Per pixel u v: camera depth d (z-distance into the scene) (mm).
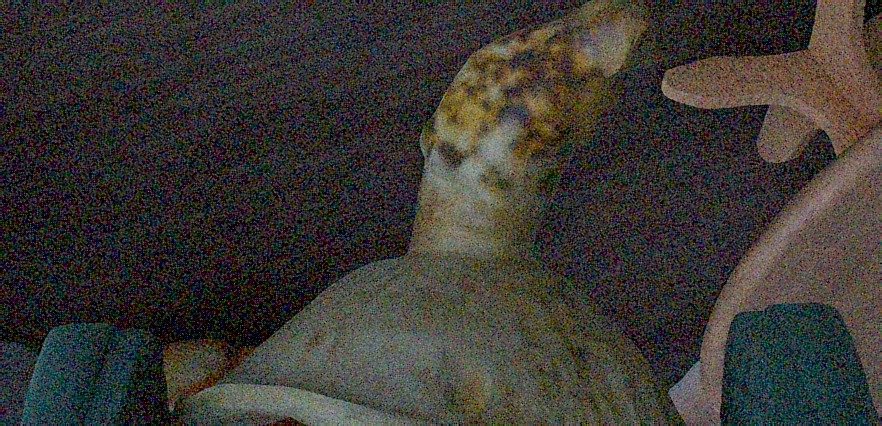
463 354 158
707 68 346
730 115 369
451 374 157
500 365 159
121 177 296
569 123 172
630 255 398
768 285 291
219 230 321
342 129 313
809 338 164
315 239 337
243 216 320
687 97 341
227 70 287
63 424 155
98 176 294
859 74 337
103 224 304
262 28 283
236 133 301
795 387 158
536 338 164
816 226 282
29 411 158
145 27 271
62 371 162
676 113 359
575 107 171
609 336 171
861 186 278
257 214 322
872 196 282
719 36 344
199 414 163
